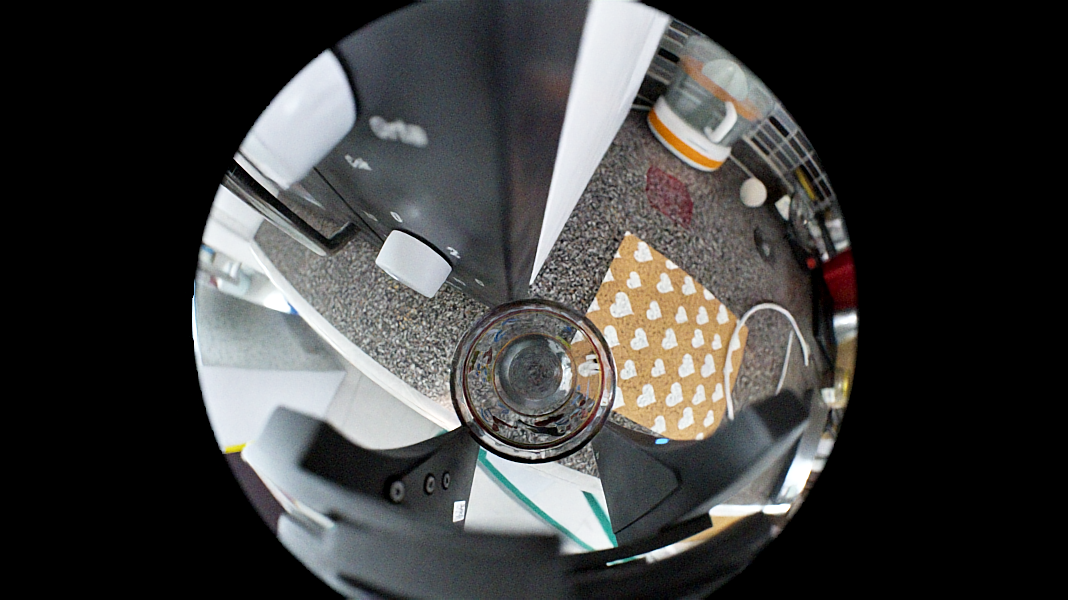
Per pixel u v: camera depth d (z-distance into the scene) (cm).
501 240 6.8
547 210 9.5
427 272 11.0
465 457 10.2
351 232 15.0
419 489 5.7
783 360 22.0
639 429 19.9
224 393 28.4
